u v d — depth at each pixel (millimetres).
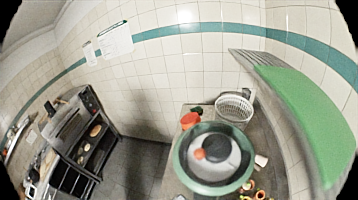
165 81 935
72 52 874
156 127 1389
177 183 468
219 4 478
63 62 1004
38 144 507
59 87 1008
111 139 1602
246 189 330
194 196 267
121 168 1349
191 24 609
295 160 246
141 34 705
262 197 267
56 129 598
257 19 460
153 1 530
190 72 839
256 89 790
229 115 798
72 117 795
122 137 1867
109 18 621
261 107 677
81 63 966
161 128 1380
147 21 634
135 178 1222
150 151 1592
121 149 1648
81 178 904
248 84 784
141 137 1671
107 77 1029
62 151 617
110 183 1119
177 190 435
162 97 1053
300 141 85
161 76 911
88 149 1090
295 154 260
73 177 730
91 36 734
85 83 1173
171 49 750
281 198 207
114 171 1297
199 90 925
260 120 682
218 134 353
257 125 665
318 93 122
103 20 631
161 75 905
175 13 576
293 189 172
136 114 1309
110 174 1246
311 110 99
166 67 850
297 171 203
